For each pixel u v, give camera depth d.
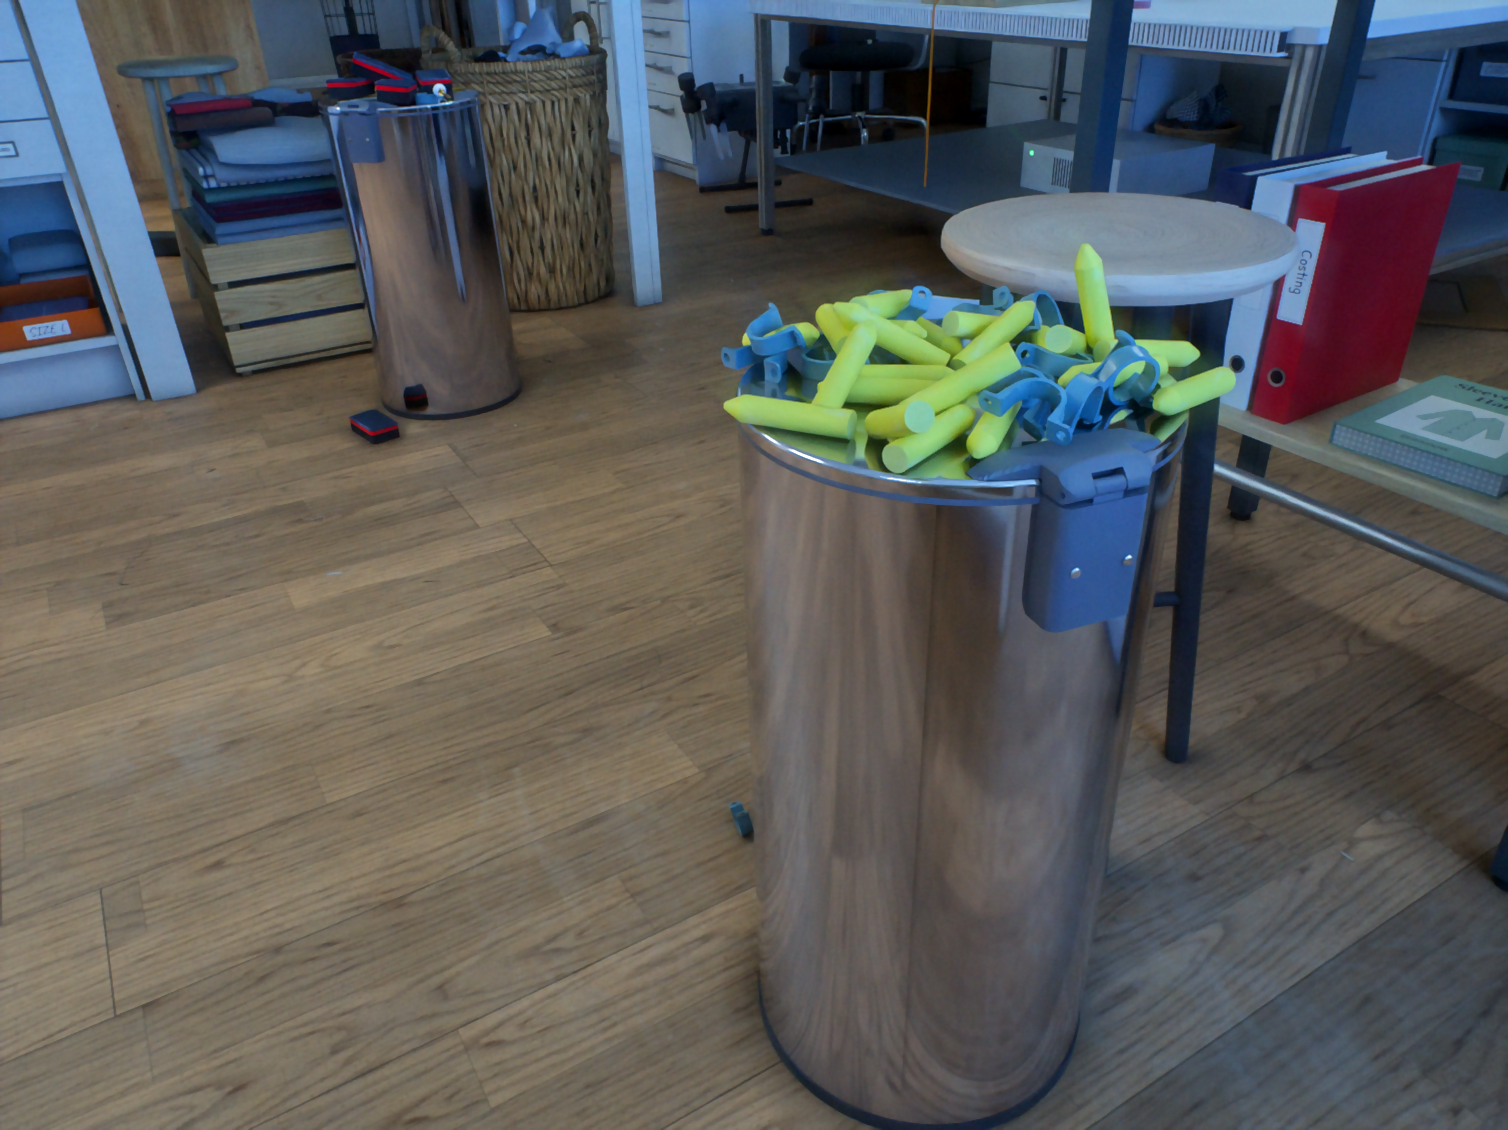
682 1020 1.035
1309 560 1.731
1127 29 1.266
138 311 2.371
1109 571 0.643
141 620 1.671
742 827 1.221
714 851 1.222
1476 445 1.303
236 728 1.436
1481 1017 1.018
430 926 1.141
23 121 2.143
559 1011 1.047
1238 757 1.334
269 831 1.269
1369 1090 0.958
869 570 0.671
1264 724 1.387
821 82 3.812
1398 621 1.578
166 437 2.283
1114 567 0.643
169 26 4.154
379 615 1.665
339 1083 0.989
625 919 1.142
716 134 3.763
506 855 1.225
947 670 0.690
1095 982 1.060
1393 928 1.107
